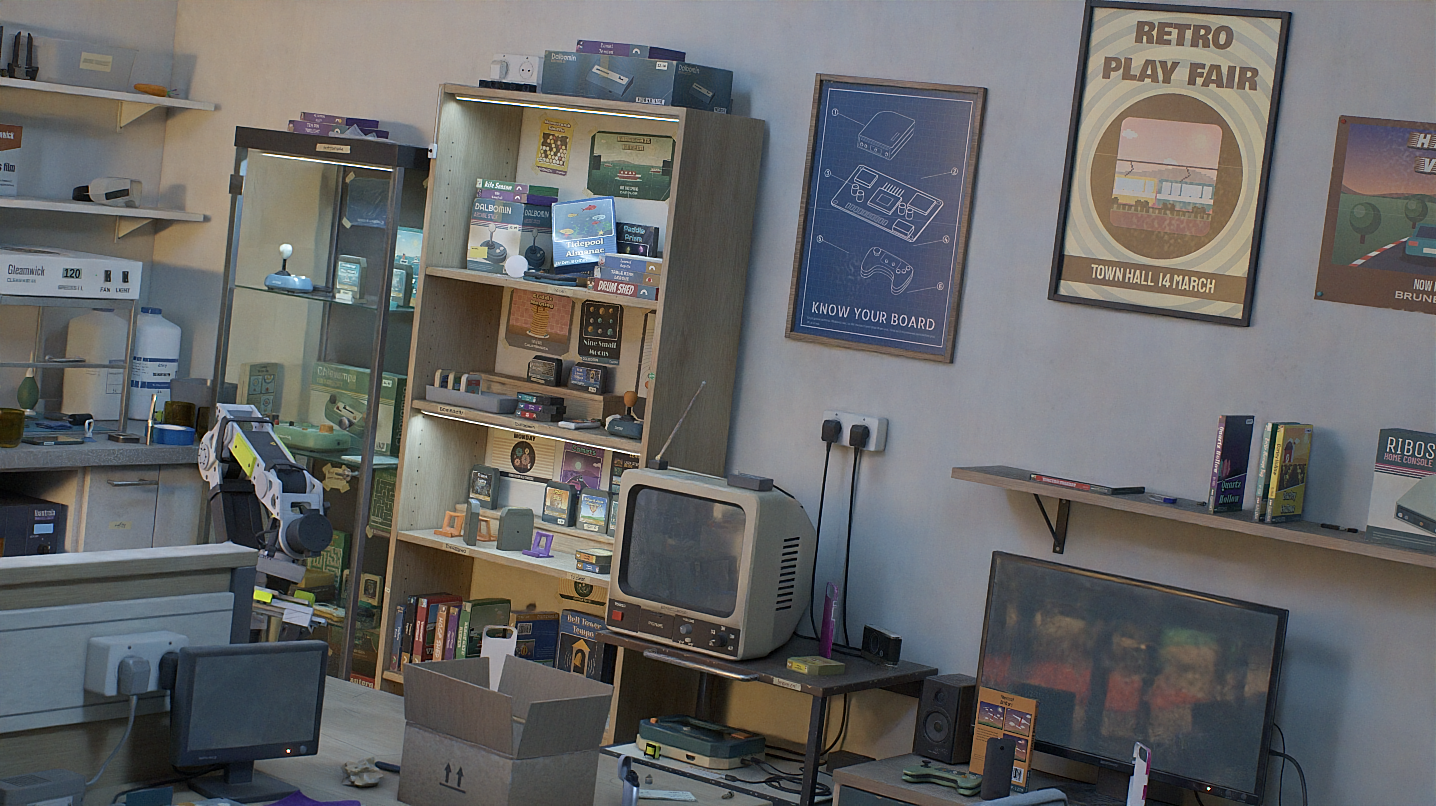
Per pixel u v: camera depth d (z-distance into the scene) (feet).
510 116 20.037
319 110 21.563
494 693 11.376
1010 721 16.826
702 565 17.477
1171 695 16.460
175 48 22.564
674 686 18.983
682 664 17.291
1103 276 17.357
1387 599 16.227
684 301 18.387
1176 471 17.060
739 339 19.095
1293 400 16.585
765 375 18.961
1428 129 16.057
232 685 11.414
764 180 18.961
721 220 18.610
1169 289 17.077
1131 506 16.507
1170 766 16.466
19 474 20.401
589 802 11.783
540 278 18.998
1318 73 16.481
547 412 19.055
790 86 18.826
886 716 18.366
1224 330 16.860
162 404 22.158
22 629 10.912
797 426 18.799
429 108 20.855
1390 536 15.681
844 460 18.565
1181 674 16.420
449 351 19.857
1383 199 16.227
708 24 19.250
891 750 18.343
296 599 13.320
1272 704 16.062
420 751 11.766
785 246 18.855
